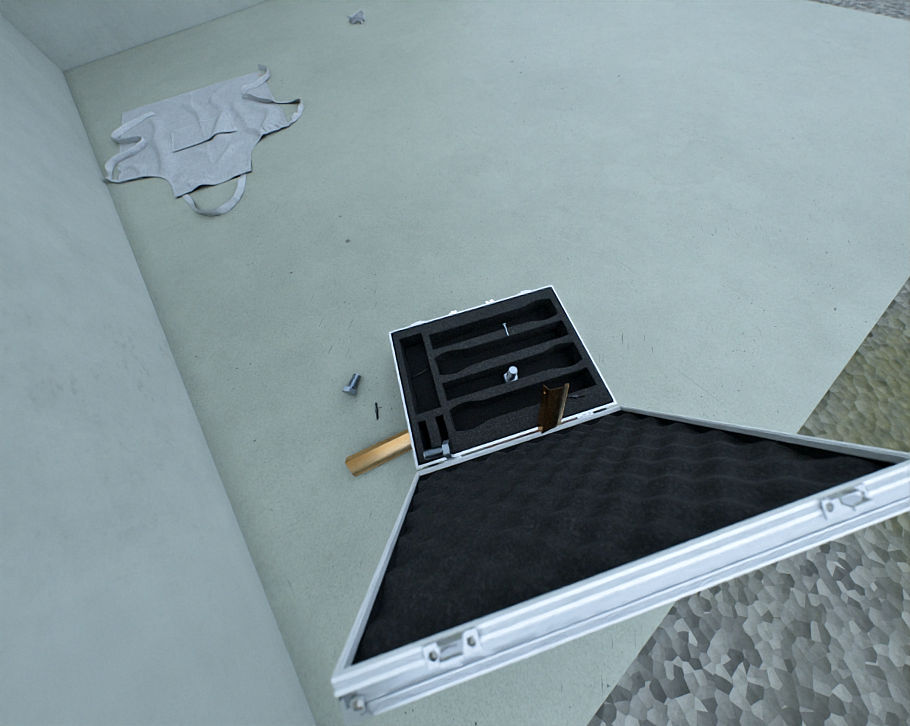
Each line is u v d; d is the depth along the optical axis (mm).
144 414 491
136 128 1131
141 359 571
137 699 273
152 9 1477
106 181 986
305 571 463
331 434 557
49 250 562
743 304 621
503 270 704
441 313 662
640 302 640
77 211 730
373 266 738
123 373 512
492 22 1350
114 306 609
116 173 1003
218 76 1290
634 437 333
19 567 267
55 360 426
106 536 336
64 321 483
